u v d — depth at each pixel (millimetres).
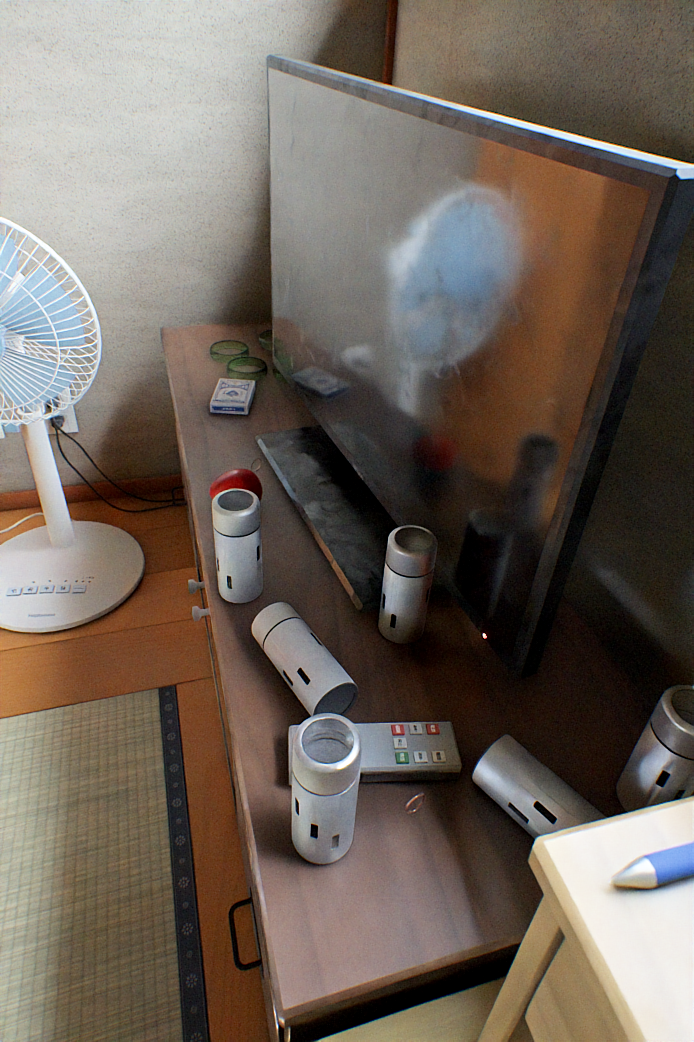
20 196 1242
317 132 796
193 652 1279
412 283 660
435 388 658
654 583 754
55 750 1104
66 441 1543
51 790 1050
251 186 1337
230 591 746
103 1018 828
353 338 817
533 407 525
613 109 727
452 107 556
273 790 582
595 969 248
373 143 677
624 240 414
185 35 1173
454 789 591
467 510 648
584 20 756
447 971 496
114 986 854
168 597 1392
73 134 1210
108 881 949
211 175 1306
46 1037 813
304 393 1029
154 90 1205
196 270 1400
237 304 1465
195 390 1162
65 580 1355
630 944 252
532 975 323
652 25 665
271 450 994
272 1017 674
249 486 869
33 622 1293
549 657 718
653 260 403
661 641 756
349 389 861
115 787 1058
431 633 737
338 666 637
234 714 640
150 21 1150
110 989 851
